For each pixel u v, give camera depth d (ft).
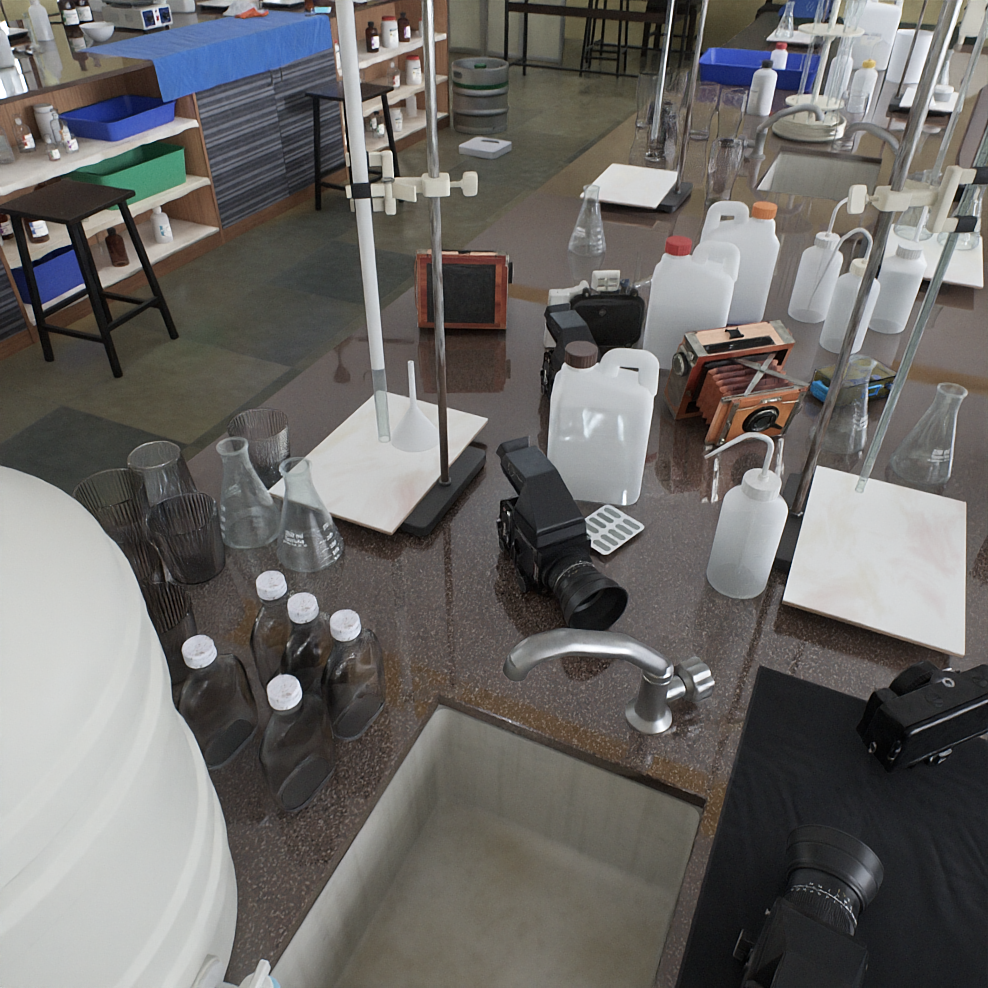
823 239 4.999
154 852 1.716
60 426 9.536
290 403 4.482
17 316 10.756
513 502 3.378
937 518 3.601
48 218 9.263
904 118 9.327
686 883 2.419
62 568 1.504
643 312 4.864
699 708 2.912
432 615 3.255
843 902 2.156
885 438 4.255
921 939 2.296
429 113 2.782
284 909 2.352
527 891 3.104
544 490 3.225
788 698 2.944
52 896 1.407
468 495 3.858
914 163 7.991
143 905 1.703
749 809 2.603
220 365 10.677
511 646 3.132
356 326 11.569
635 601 3.323
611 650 2.524
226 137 13.295
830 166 8.373
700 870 2.451
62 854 1.426
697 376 4.145
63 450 9.160
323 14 14.763
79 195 9.804
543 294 5.595
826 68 11.425
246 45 13.076
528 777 3.043
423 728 2.909
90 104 12.387
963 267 5.770
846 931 2.098
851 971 1.846
